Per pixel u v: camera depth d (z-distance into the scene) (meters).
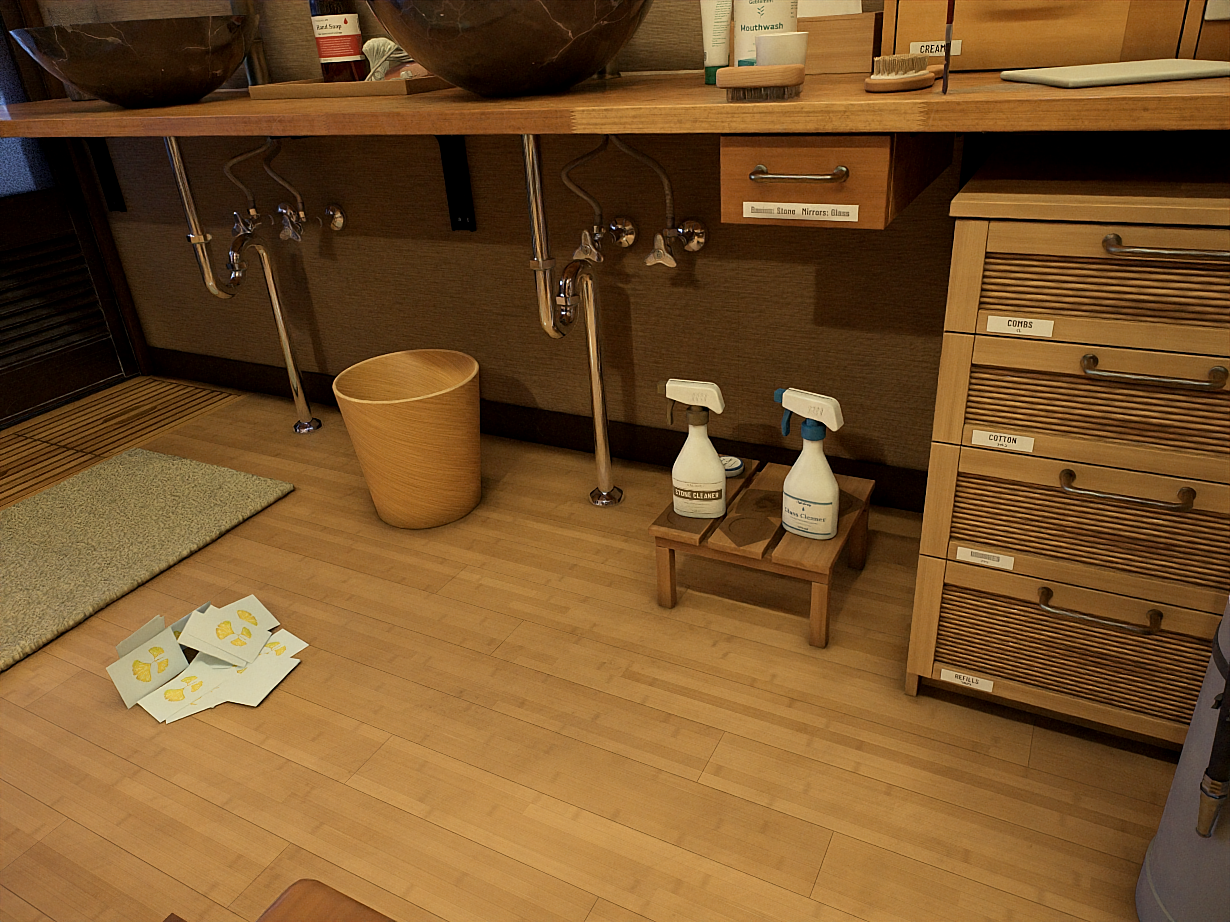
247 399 2.348
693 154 1.529
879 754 1.101
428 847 1.021
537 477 1.834
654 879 0.963
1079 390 0.908
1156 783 1.034
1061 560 0.995
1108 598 0.981
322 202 1.990
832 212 0.950
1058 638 1.037
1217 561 0.915
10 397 2.276
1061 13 1.031
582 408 1.888
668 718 1.182
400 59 1.565
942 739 1.117
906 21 1.110
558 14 1.097
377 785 1.110
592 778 1.097
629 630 1.357
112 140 2.241
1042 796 1.028
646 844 1.005
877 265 1.460
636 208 1.625
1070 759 1.074
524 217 1.750
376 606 1.458
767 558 1.265
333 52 1.668
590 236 1.530
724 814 1.035
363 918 0.135
